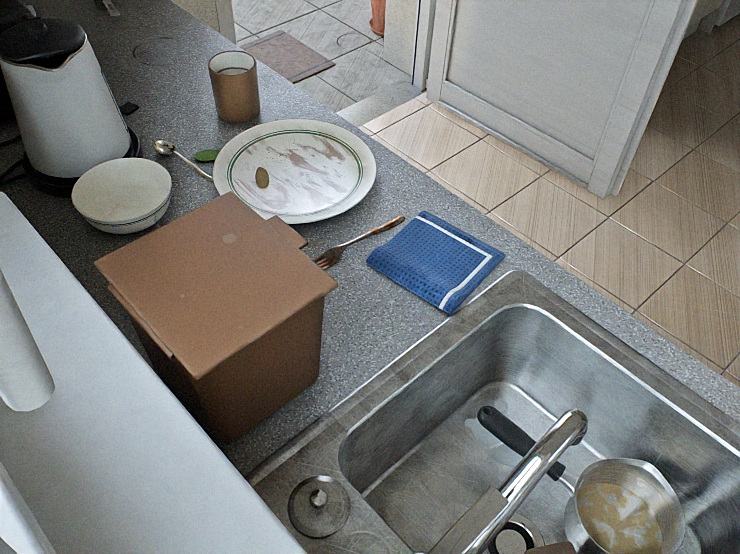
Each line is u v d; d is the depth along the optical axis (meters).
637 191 2.484
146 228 0.989
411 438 0.928
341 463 0.767
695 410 0.811
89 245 0.962
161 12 1.420
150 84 1.239
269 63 2.970
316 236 0.990
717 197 2.477
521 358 0.984
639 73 2.069
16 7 1.061
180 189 1.049
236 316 0.660
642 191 2.486
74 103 0.938
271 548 0.492
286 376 0.749
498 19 2.362
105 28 1.368
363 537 0.695
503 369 1.009
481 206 2.404
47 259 0.674
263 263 0.708
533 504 0.903
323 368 0.835
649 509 0.899
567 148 2.424
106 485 0.519
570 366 0.917
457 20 2.498
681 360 0.862
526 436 0.878
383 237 0.993
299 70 2.941
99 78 0.967
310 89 2.860
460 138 2.664
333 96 2.831
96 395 0.572
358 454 0.829
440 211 1.035
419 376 0.833
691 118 2.812
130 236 0.977
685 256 2.267
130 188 1.018
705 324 2.072
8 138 1.119
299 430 0.777
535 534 0.875
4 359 0.187
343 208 0.997
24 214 1.000
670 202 2.450
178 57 1.304
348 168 1.083
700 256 2.269
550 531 0.880
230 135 1.145
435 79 2.720
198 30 1.375
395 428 0.868
